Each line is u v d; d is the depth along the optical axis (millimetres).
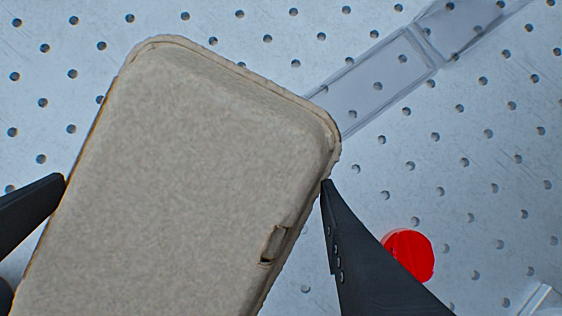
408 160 492
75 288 132
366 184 486
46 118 477
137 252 132
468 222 492
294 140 132
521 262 483
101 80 486
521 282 480
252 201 133
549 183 499
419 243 443
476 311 473
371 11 513
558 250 487
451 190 490
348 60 516
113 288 133
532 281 481
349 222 116
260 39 501
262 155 132
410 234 453
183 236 133
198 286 136
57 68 485
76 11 495
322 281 469
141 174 129
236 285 137
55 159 472
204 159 130
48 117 478
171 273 134
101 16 495
